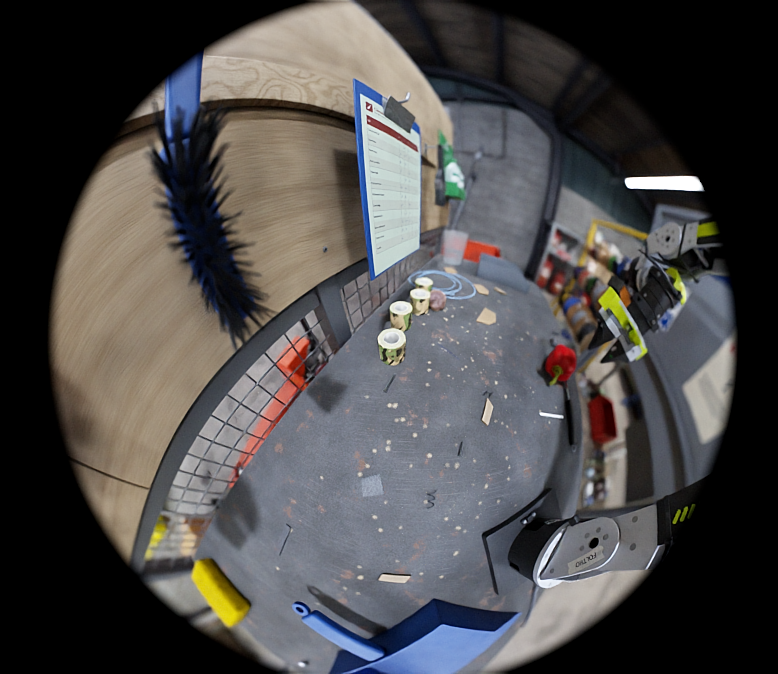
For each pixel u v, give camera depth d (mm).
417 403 248
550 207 1442
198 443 643
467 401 243
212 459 606
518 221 2142
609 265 481
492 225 2544
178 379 66
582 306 1006
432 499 145
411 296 378
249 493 119
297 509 124
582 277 960
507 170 1476
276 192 104
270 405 1012
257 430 853
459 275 580
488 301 450
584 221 1080
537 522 66
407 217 266
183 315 67
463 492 146
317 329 1739
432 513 131
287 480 154
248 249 113
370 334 362
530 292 515
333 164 137
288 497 135
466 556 71
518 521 83
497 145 1144
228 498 94
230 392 1131
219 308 67
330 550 85
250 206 89
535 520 72
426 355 315
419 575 58
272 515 105
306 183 127
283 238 146
